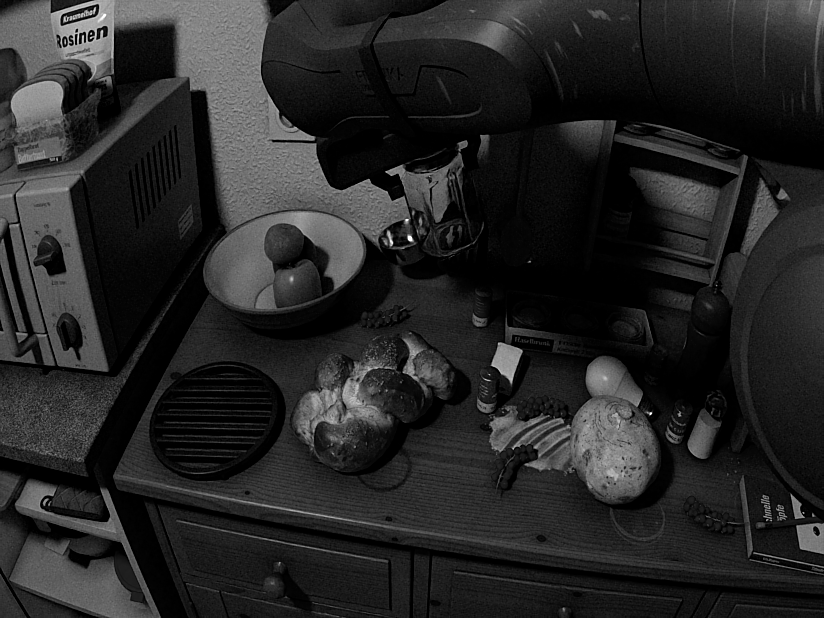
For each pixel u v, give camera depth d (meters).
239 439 0.740
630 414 0.720
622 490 0.709
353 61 0.320
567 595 0.792
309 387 0.833
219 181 0.960
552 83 0.269
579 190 0.938
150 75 0.830
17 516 1.071
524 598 0.803
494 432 0.815
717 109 0.225
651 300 1.047
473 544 0.712
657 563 0.714
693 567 0.714
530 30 0.252
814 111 0.189
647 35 0.223
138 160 0.708
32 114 0.555
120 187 0.678
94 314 0.676
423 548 0.766
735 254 0.870
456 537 0.711
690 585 0.773
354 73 0.327
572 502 0.757
